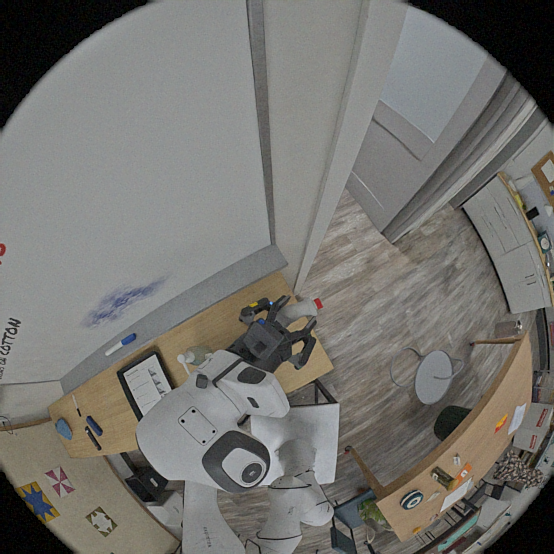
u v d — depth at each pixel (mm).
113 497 696
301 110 172
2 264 61
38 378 288
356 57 90
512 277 1272
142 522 699
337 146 247
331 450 718
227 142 170
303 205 407
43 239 107
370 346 1476
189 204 231
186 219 254
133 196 165
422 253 1608
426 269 1580
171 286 407
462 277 1566
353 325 1506
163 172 163
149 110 90
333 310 1528
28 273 111
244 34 51
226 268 475
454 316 1499
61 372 385
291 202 375
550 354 1156
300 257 752
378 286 1556
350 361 1459
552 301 647
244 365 230
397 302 1532
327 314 1523
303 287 1560
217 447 179
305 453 641
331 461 706
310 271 1582
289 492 368
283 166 266
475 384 1362
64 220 117
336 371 1448
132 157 123
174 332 698
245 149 191
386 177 1191
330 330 1502
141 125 99
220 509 1195
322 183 348
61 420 558
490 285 1548
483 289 1541
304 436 734
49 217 97
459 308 1511
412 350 1460
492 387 748
